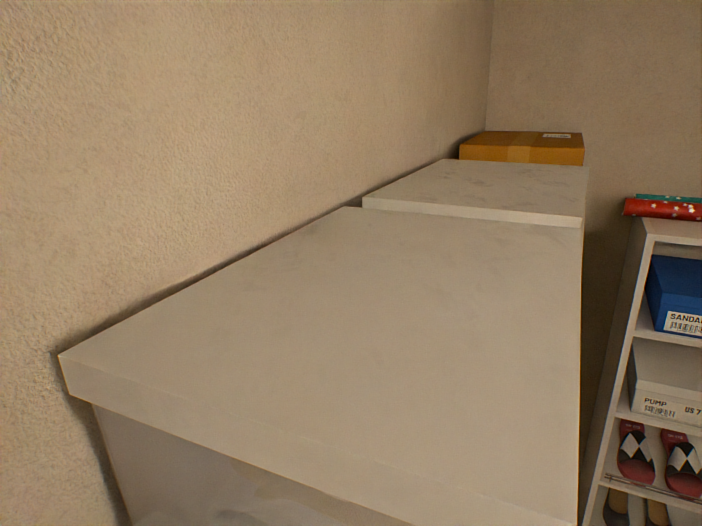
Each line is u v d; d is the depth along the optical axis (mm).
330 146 618
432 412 227
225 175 442
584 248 1534
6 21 259
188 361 274
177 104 378
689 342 1173
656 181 1379
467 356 274
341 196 667
